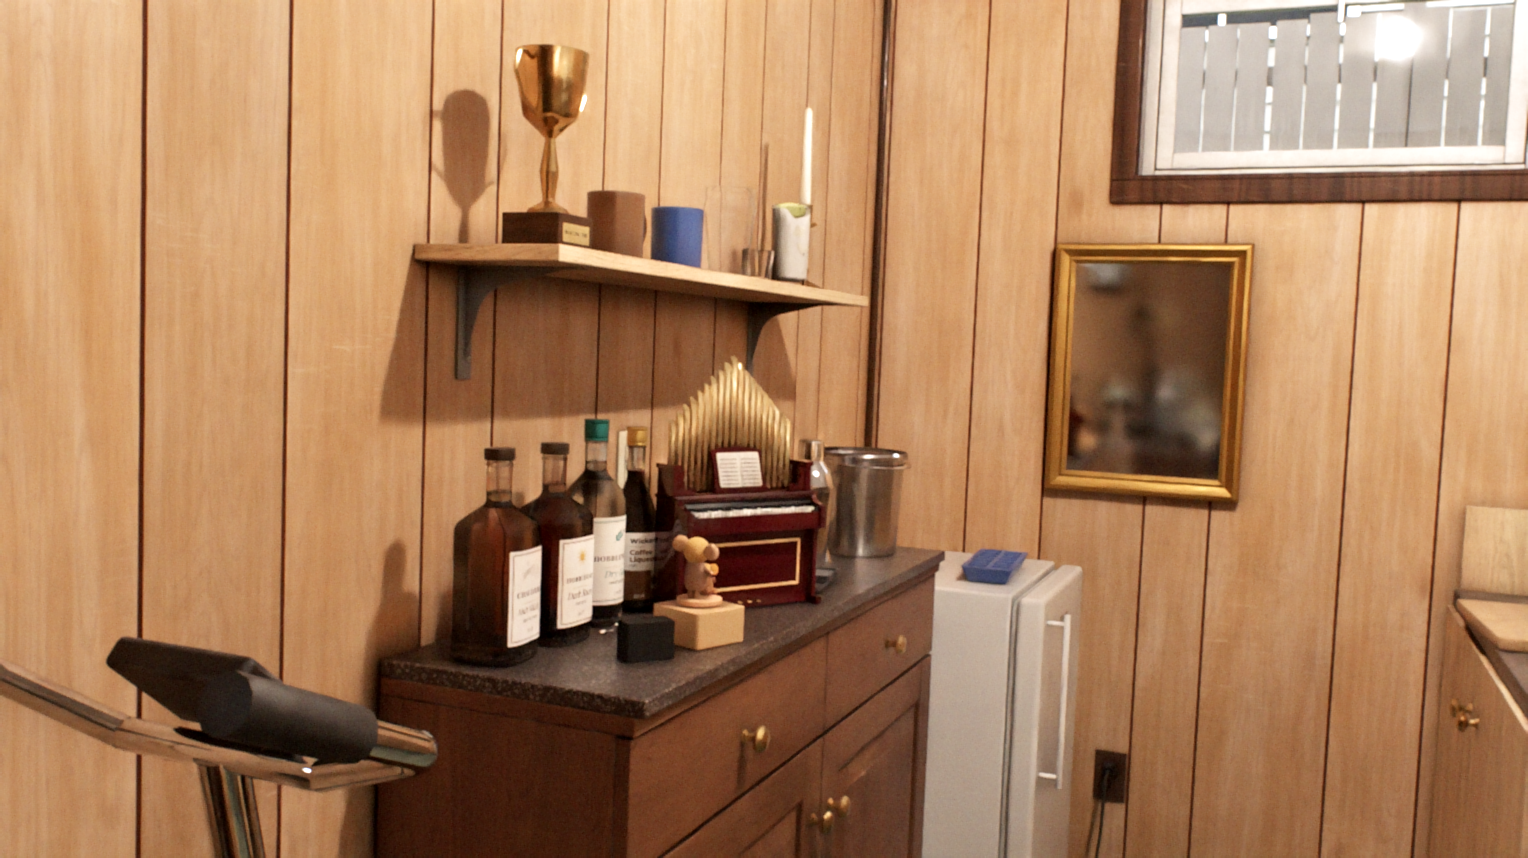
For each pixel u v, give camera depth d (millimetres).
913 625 2342
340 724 658
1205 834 2848
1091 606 2924
